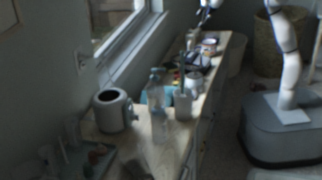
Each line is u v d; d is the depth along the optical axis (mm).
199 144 2063
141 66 2088
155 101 1335
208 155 2451
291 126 2073
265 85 2981
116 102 1277
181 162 1183
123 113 1299
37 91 1211
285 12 2962
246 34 3278
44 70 1230
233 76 3193
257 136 2162
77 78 1441
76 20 1370
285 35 1931
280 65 2944
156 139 1281
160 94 1319
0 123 1068
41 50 1198
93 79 1567
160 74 2226
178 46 2492
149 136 1303
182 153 1195
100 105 1288
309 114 2125
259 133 2136
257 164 2259
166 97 1745
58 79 1317
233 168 2309
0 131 1074
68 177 1205
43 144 1290
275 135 2077
